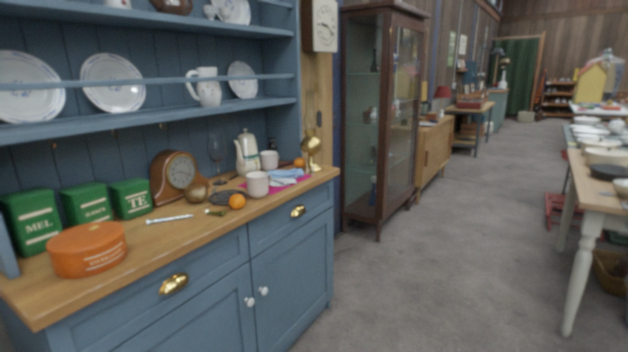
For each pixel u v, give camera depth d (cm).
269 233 135.6
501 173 435.4
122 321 88.6
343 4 238.4
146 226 109.4
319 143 162.0
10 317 92.9
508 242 264.5
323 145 239.5
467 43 609.4
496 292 206.3
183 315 104.3
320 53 219.1
